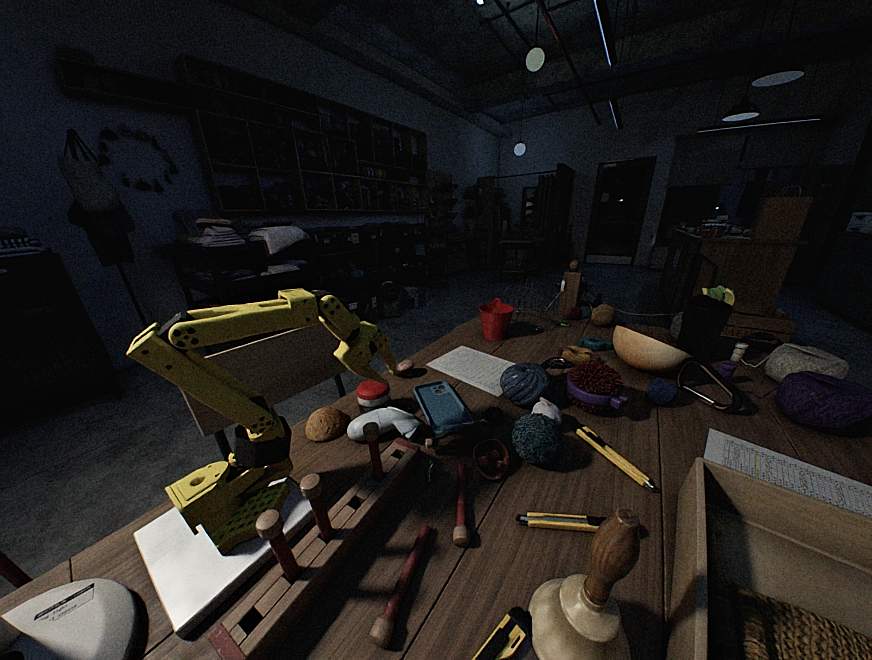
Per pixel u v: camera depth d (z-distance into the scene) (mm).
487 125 6093
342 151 3352
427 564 278
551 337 809
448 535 305
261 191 2776
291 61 2884
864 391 384
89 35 1768
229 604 247
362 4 2880
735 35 2931
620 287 4397
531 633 220
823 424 396
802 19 2592
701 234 2396
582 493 344
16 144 1635
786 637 188
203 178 2518
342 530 281
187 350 243
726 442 403
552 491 349
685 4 2879
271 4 2378
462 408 511
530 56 2873
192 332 235
